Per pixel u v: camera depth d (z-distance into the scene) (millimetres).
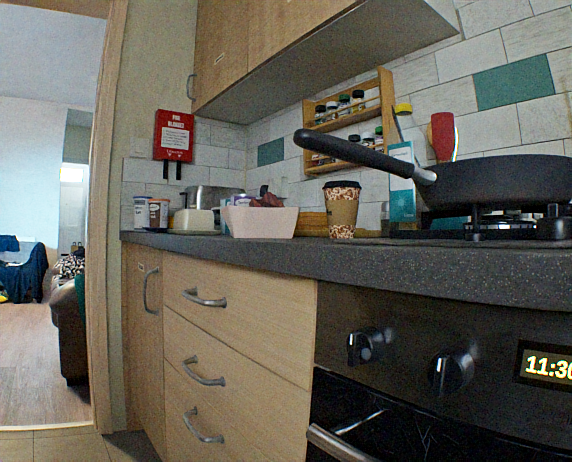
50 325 2738
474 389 217
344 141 355
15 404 1343
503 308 209
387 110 896
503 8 606
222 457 576
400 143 603
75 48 3051
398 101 915
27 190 4244
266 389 472
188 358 690
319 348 385
